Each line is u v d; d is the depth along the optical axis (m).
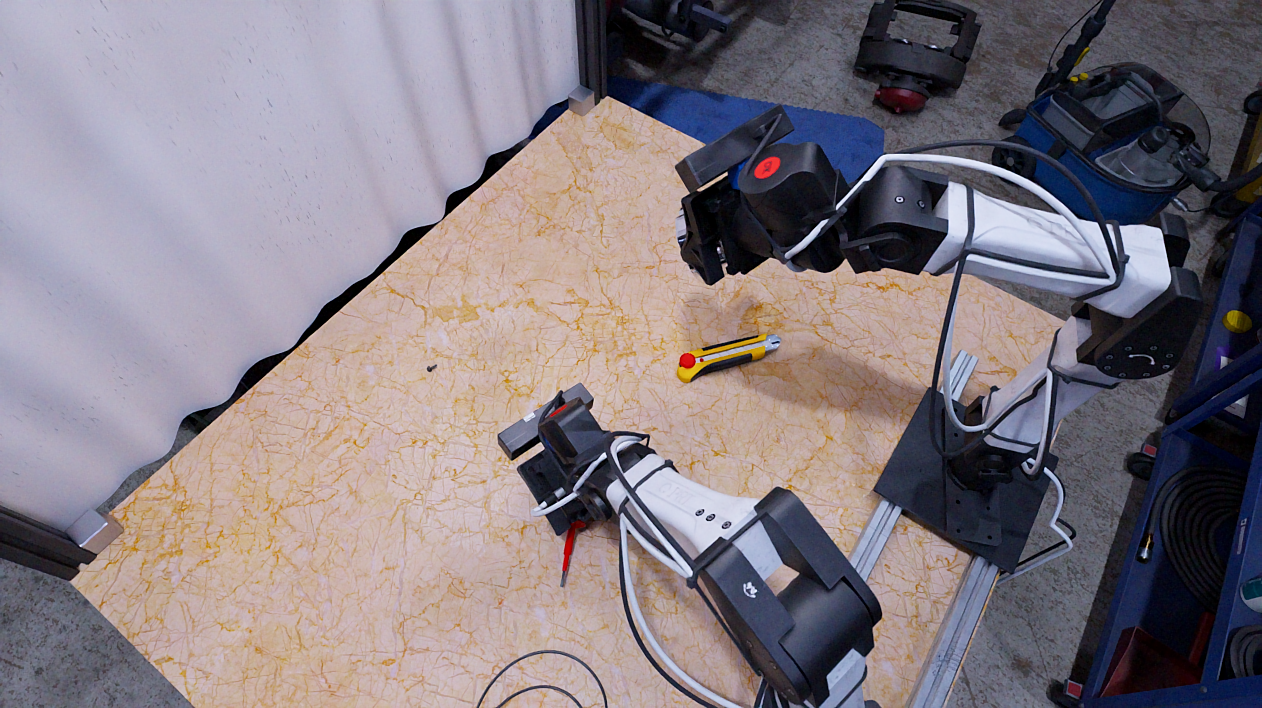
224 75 0.783
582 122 1.355
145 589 0.884
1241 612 1.245
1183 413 1.864
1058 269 0.548
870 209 0.579
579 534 0.935
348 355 1.070
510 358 1.074
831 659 0.486
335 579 0.896
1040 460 0.734
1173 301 0.543
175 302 0.883
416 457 0.986
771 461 0.997
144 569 0.896
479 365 1.067
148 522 0.928
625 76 2.722
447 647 0.858
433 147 1.145
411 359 1.069
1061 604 1.721
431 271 1.157
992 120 2.646
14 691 1.561
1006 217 0.568
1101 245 0.560
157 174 0.763
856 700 0.554
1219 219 2.410
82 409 0.837
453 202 2.356
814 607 0.493
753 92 2.693
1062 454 1.932
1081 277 0.551
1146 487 1.887
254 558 0.907
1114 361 0.619
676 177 1.285
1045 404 0.699
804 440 1.016
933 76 2.549
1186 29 2.982
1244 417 1.819
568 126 1.348
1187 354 2.115
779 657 0.472
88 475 0.900
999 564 0.893
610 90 2.646
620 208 1.242
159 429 0.957
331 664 0.844
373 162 1.049
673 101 2.626
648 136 1.340
